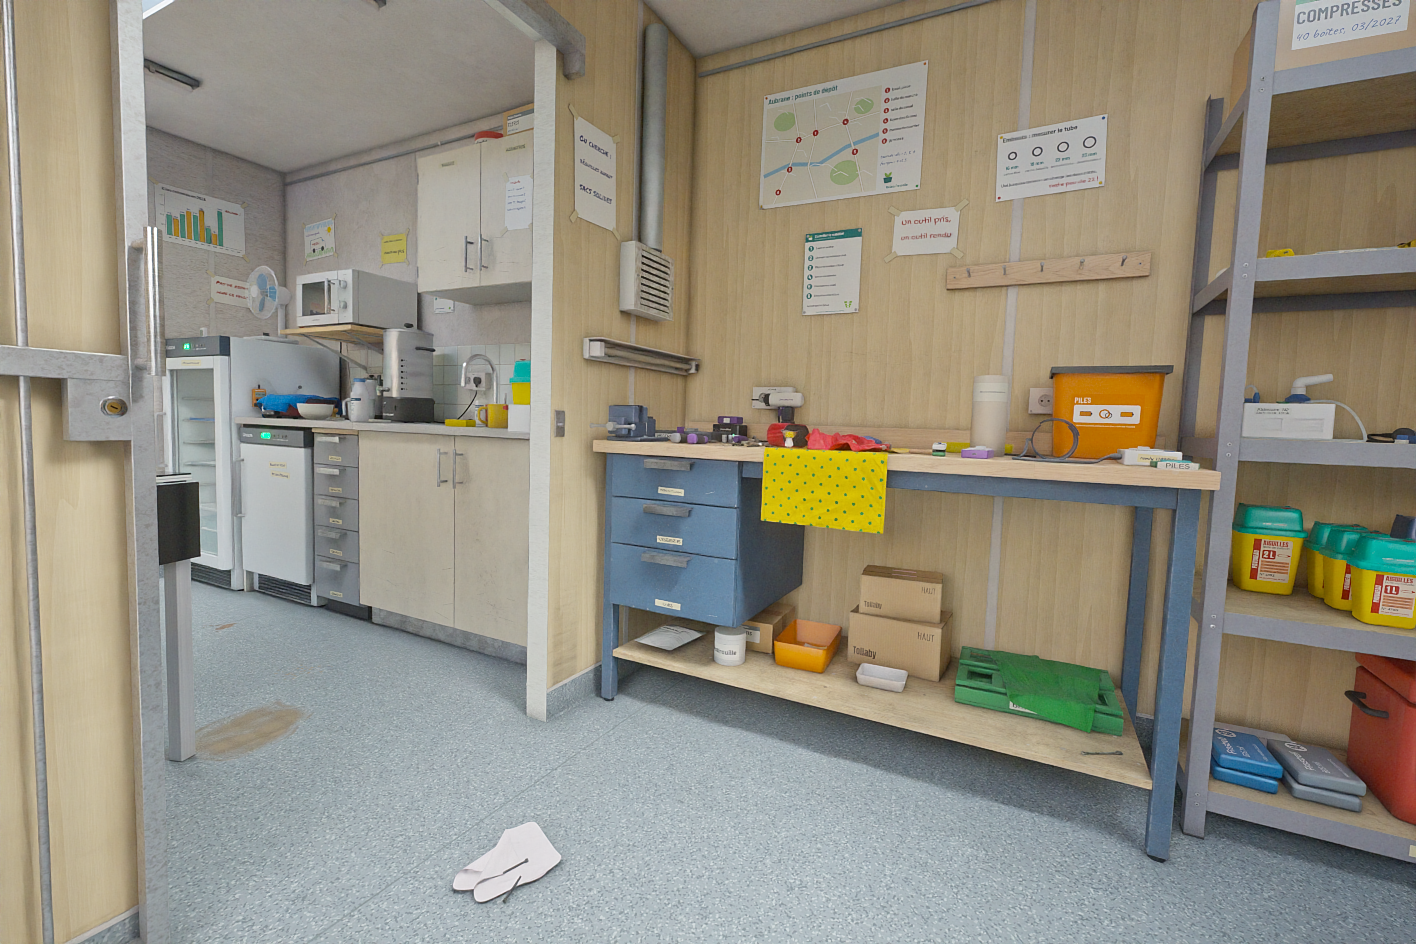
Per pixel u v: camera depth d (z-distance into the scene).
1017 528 2.026
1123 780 1.410
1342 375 1.647
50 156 0.899
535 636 1.935
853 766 1.735
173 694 1.636
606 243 2.050
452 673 2.273
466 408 3.182
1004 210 2.000
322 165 3.649
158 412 3.308
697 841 1.403
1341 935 1.195
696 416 2.562
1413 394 1.587
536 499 1.906
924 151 2.104
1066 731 1.604
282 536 2.976
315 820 1.433
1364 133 1.590
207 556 3.200
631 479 1.968
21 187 0.854
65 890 0.962
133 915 1.038
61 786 0.950
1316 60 1.372
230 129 3.248
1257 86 1.360
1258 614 1.418
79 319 0.936
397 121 3.099
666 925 1.166
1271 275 1.367
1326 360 1.660
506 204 2.567
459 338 3.185
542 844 1.347
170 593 1.617
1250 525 1.620
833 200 2.256
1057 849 1.416
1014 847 1.418
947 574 2.133
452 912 1.180
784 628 2.200
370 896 1.213
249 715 1.911
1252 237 1.376
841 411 2.278
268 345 3.247
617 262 2.109
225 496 3.115
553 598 1.925
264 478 3.026
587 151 1.933
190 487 1.607
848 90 2.210
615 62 2.034
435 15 2.266
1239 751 1.514
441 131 3.176
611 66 2.017
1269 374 1.716
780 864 1.338
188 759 1.664
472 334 3.140
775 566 2.109
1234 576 1.690
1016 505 2.024
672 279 2.304
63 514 0.934
